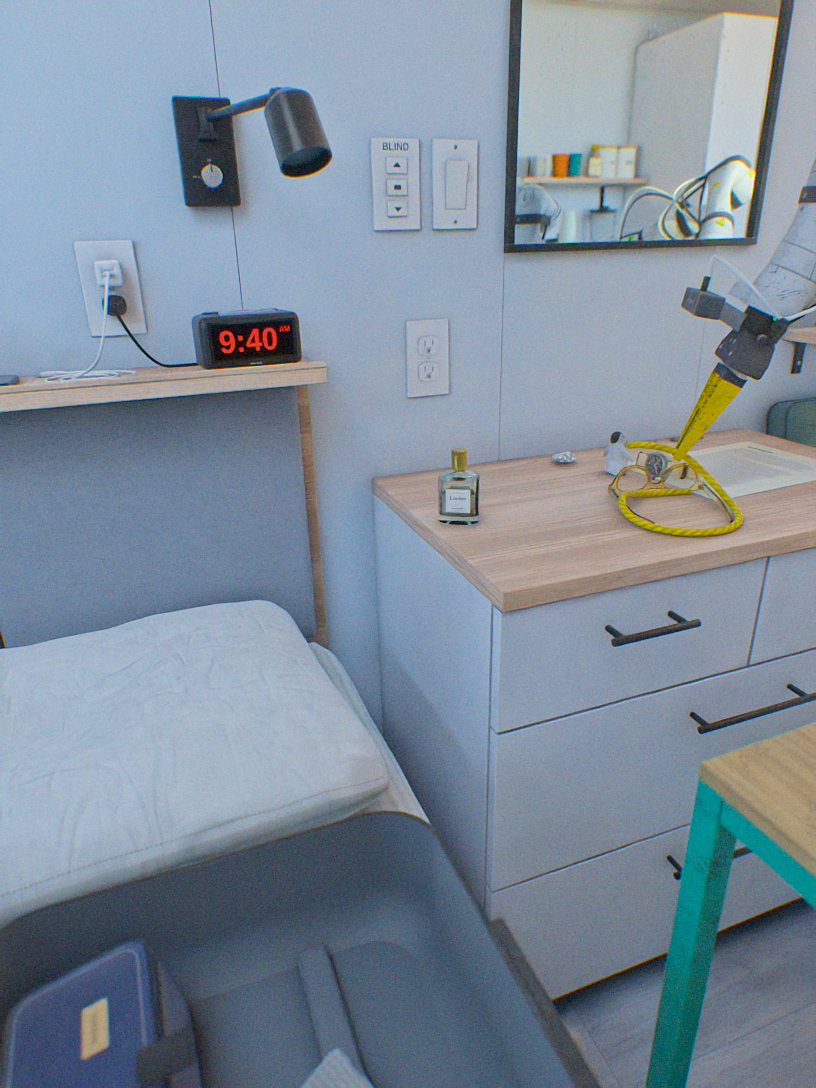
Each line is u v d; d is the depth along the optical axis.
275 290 0.991
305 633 1.136
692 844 0.589
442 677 0.977
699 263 1.217
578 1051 0.425
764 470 1.122
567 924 1.021
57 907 0.525
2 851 0.594
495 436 1.198
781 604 0.934
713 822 0.561
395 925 0.624
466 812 0.973
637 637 0.810
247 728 0.717
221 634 0.876
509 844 0.915
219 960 0.591
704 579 0.866
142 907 0.552
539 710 0.847
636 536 0.888
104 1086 0.423
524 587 0.765
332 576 1.184
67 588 0.978
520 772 0.874
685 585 0.858
